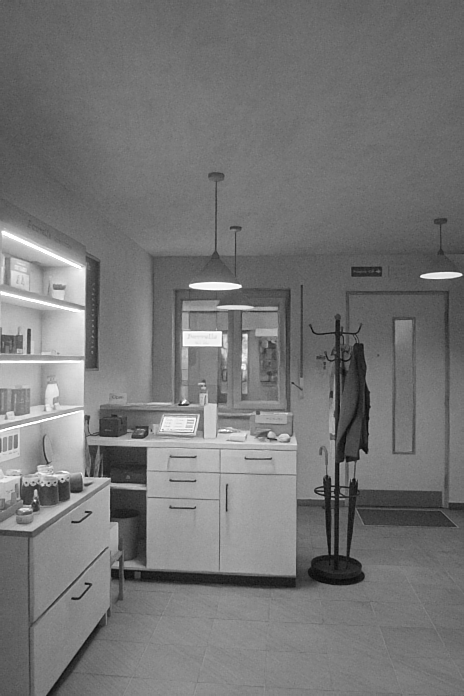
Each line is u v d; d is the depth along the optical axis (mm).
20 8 1544
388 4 1521
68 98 2108
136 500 3929
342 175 2991
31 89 2032
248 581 3354
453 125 2320
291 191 3290
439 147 2568
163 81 1980
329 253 5190
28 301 2436
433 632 2737
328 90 2037
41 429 2864
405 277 5182
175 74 1930
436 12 1550
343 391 3452
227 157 2741
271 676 2354
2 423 2025
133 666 2422
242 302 4067
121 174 3000
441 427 5138
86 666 2413
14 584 1946
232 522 3306
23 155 2684
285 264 5304
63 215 3192
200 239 4631
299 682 2307
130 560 3493
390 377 5200
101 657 2492
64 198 3203
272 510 3283
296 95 2081
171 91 2056
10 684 1937
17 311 2606
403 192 3277
